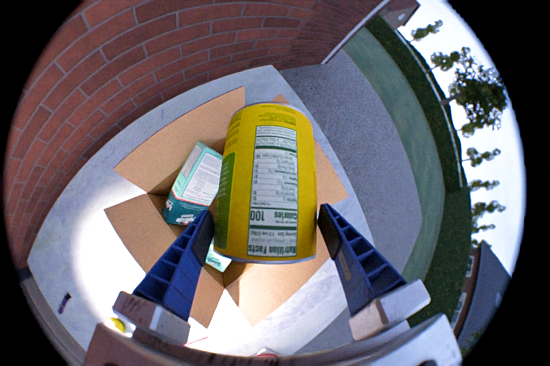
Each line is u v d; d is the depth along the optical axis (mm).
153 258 197
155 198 294
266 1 250
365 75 2239
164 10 144
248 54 518
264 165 83
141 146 181
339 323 1525
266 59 617
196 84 529
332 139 1627
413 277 2513
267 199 79
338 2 537
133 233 187
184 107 455
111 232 342
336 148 1634
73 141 232
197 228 77
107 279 307
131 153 174
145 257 184
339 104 1753
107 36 98
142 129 402
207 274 280
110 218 158
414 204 2426
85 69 117
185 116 207
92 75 150
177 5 150
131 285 343
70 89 113
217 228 90
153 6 113
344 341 1566
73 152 258
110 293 300
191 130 239
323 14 696
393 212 2009
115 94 272
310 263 290
